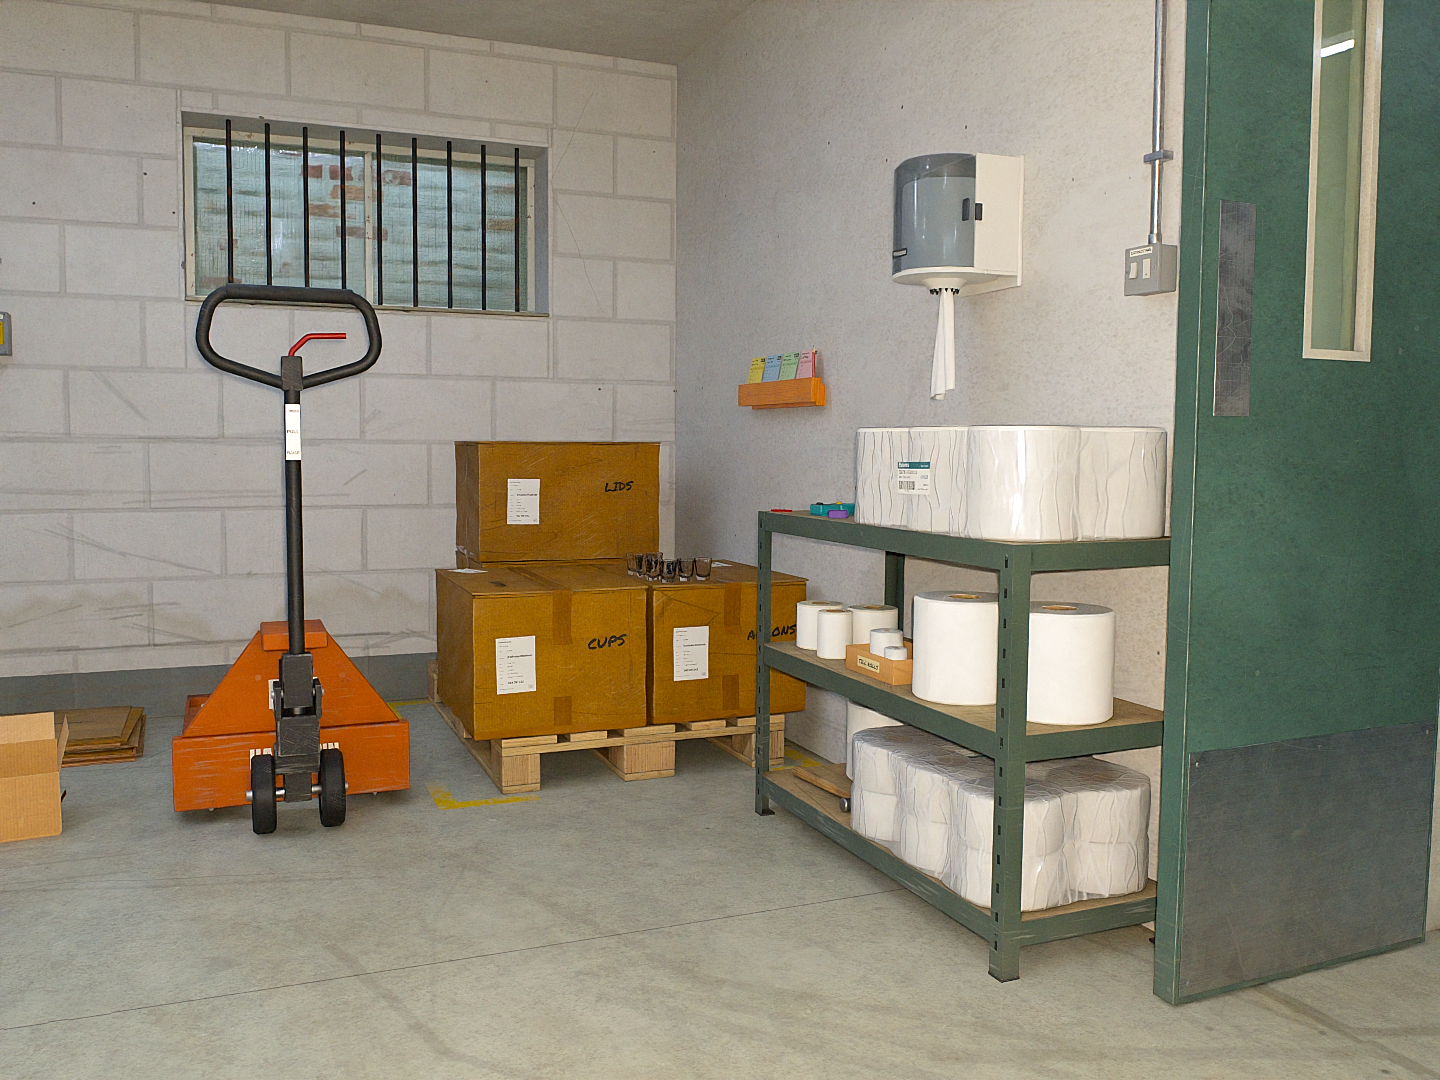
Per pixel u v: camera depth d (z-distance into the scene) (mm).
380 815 2848
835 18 3247
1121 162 2231
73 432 3688
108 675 3776
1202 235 1793
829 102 3290
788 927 2206
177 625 3844
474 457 3735
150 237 3733
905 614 2982
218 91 3781
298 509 2590
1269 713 1922
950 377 2512
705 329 4169
